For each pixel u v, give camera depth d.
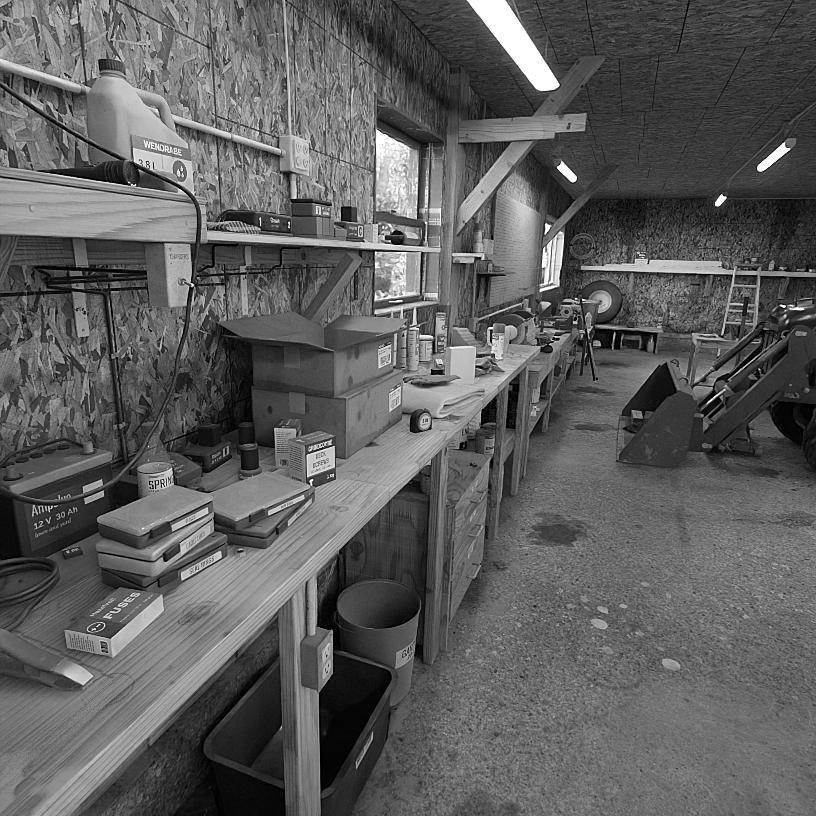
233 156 1.614
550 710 1.924
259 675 1.858
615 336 10.082
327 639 1.123
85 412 1.260
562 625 2.374
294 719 1.137
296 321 1.836
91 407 1.273
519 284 5.957
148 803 1.433
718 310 9.649
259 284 1.799
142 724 0.676
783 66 3.102
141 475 1.091
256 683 1.671
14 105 1.042
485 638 2.280
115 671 0.741
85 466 1.053
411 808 1.569
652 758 1.748
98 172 0.875
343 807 1.474
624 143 5.214
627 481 3.958
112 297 1.290
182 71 1.402
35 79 1.051
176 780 1.525
